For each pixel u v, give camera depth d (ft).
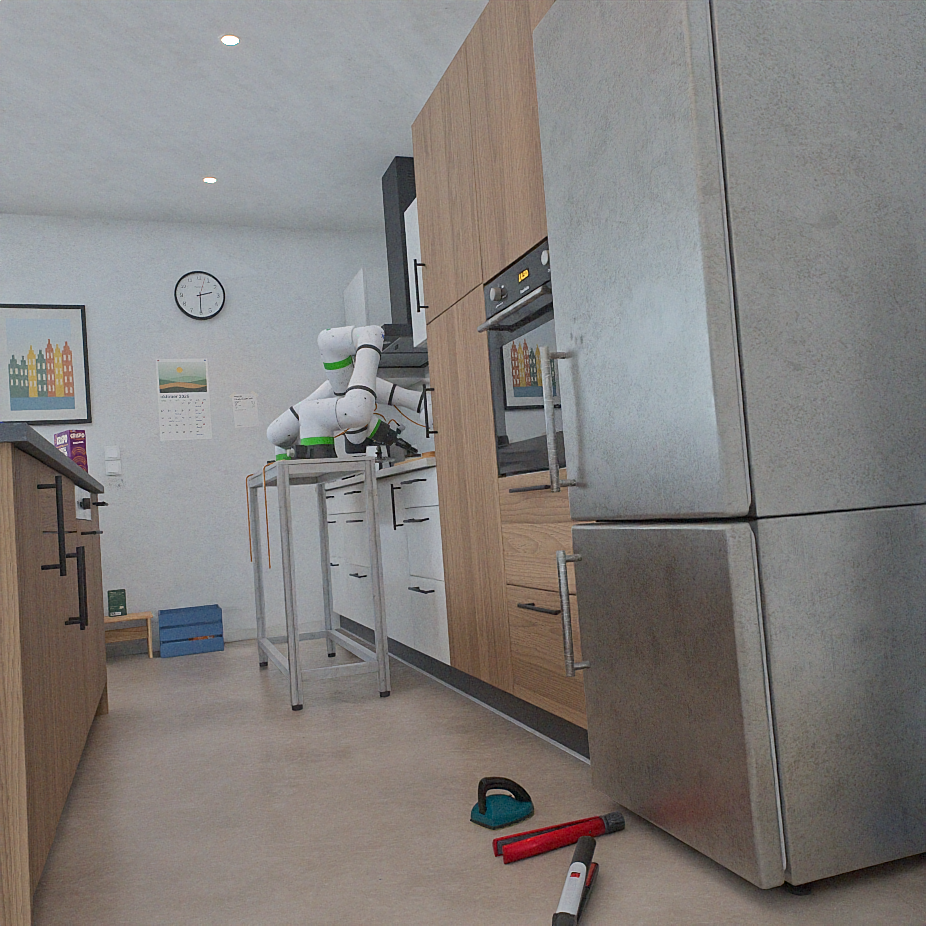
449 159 9.372
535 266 7.467
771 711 4.825
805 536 4.934
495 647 8.860
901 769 5.049
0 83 11.600
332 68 11.762
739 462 4.815
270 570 17.350
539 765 7.566
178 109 12.610
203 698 11.614
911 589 5.173
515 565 8.244
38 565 5.372
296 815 6.768
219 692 11.940
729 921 4.645
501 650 8.707
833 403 5.071
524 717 8.821
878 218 5.287
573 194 6.245
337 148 14.299
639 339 5.511
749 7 5.056
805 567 4.919
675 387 5.163
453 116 9.183
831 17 5.264
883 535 5.129
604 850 5.668
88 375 16.384
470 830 6.180
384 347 14.370
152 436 16.761
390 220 15.248
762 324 4.935
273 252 17.823
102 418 16.478
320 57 11.464
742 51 5.018
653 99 5.229
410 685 11.414
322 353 12.018
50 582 5.952
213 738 9.402
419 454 16.516
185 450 16.952
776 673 4.799
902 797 5.036
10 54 10.932
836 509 5.028
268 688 11.951
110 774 8.333
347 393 11.189
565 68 6.263
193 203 16.275
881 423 5.185
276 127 13.389
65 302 16.402
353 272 18.380
